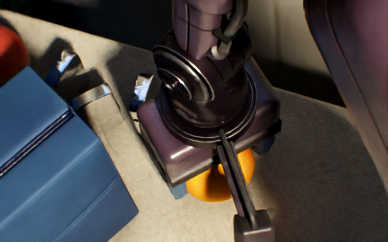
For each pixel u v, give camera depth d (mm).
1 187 597
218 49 483
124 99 790
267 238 563
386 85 250
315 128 752
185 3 451
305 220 715
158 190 745
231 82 551
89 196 641
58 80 744
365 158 733
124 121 780
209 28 464
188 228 726
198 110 555
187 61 503
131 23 1132
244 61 529
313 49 1004
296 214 719
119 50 815
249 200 574
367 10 241
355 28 248
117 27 1159
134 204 716
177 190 663
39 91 629
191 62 502
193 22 466
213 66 508
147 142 648
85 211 649
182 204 736
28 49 830
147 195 744
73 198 624
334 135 747
